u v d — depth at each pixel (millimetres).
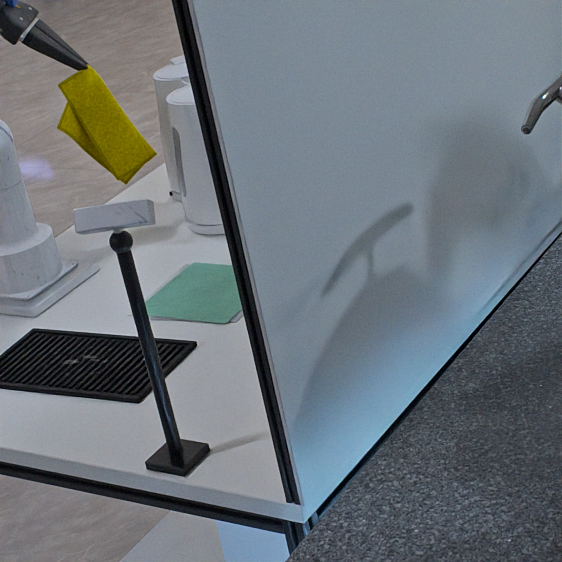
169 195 2649
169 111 2401
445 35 1863
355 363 1742
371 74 1715
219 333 2110
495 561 1403
